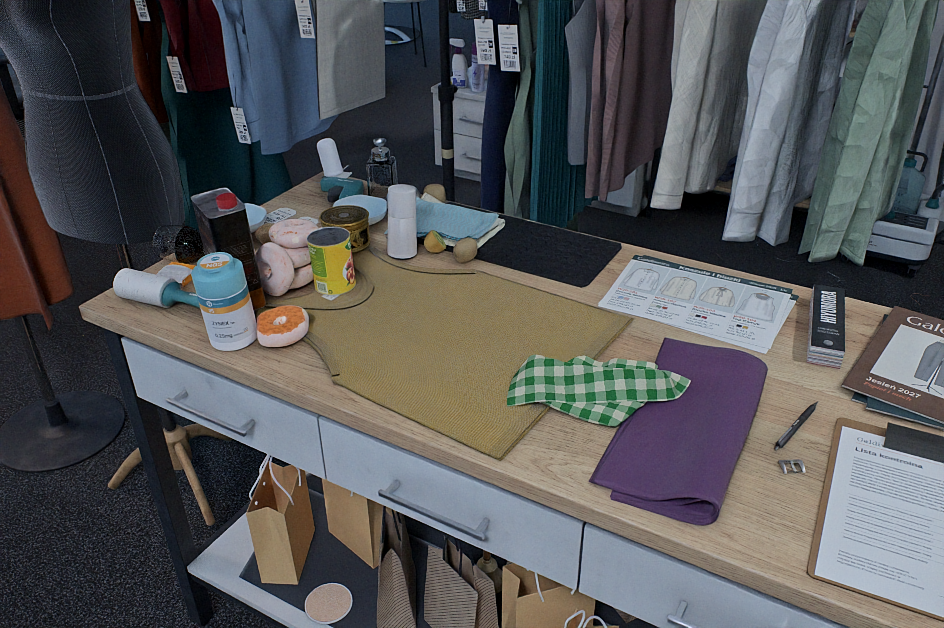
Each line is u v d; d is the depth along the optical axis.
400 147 4.540
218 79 2.369
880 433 1.187
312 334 1.406
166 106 2.395
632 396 1.226
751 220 1.629
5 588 2.095
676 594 1.107
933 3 1.682
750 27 1.785
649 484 1.095
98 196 1.768
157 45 2.373
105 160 1.731
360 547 1.858
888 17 1.352
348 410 1.249
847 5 1.765
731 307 1.473
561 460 1.153
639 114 1.928
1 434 2.574
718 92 1.677
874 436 1.181
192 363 1.461
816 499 1.086
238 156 2.642
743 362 1.251
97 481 2.410
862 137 1.456
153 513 2.303
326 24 2.044
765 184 1.597
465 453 1.167
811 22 1.501
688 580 1.083
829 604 0.955
